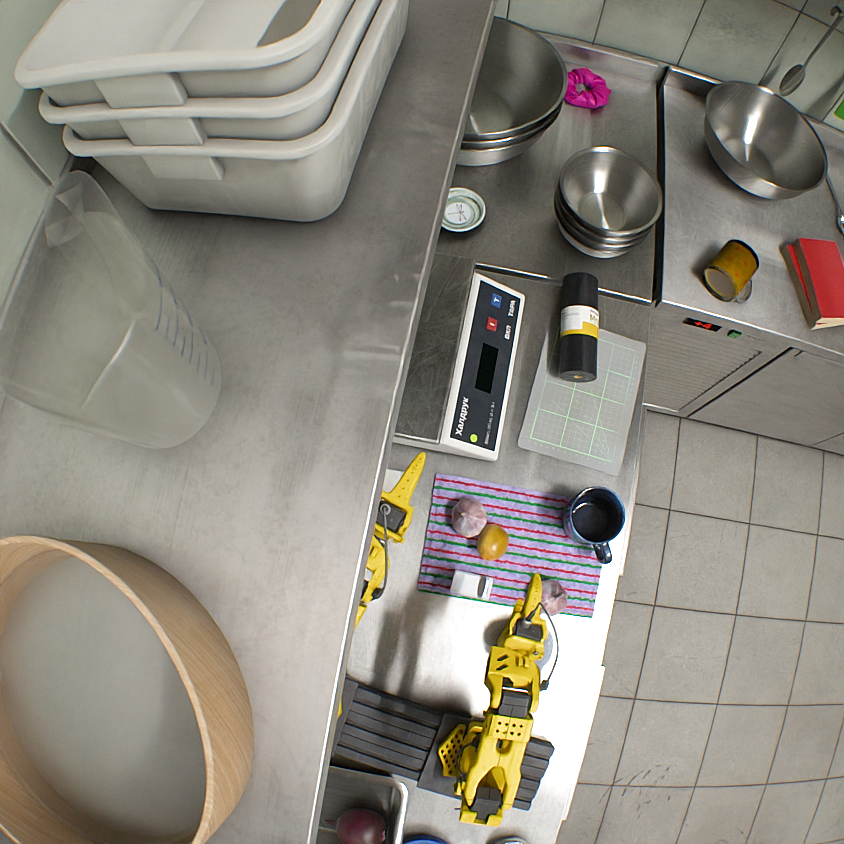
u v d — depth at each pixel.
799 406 1.443
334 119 0.269
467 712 0.908
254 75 0.218
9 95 0.261
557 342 1.036
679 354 1.348
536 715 0.907
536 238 1.082
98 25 0.251
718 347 1.254
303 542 0.325
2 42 0.230
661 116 1.187
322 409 0.340
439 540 0.962
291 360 0.346
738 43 1.004
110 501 0.327
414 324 0.360
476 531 0.934
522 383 1.023
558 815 0.867
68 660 0.285
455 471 0.990
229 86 0.227
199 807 0.288
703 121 1.163
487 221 1.088
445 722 0.861
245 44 0.320
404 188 0.372
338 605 0.318
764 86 1.100
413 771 0.848
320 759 0.299
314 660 0.311
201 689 0.248
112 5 0.254
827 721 1.666
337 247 0.362
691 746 1.664
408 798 0.815
